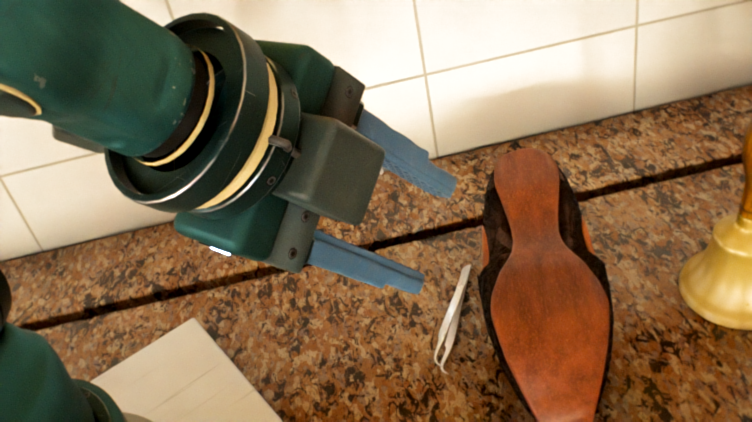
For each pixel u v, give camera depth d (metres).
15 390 0.349
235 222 0.272
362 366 0.551
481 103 0.712
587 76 0.711
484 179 0.698
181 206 0.252
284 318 0.604
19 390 0.351
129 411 0.537
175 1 0.613
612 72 0.712
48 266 0.717
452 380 0.526
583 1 0.664
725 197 0.619
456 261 0.619
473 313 0.571
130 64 0.222
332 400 0.532
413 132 0.720
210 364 0.559
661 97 0.737
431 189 0.387
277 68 0.268
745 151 0.466
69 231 0.731
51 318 0.660
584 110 0.733
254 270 0.660
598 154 0.695
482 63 0.687
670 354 0.509
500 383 0.517
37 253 0.741
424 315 0.579
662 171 0.661
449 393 0.518
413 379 0.533
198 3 0.617
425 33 0.661
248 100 0.240
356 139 0.275
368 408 0.521
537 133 0.741
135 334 0.621
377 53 0.666
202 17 0.261
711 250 0.521
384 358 0.553
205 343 0.576
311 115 0.271
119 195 0.715
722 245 0.507
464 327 0.562
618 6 0.672
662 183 0.649
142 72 0.226
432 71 0.684
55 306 0.668
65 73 0.201
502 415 0.496
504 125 0.730
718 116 0.707
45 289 0.690
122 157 0.273
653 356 0.510
